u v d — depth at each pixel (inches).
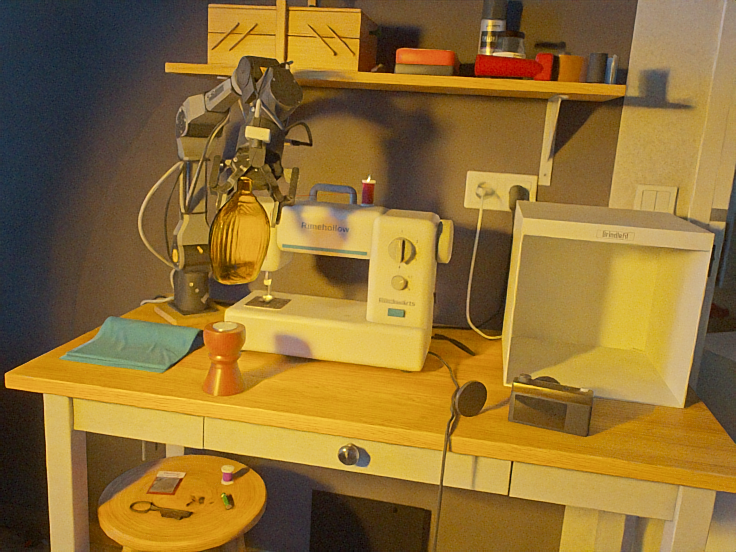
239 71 44.41
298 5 57.68
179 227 55.74
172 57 60.74
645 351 55.34
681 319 46.56
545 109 55.66
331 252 48.10
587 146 55.64
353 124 58.91
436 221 47.78
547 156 55.70
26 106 64.47
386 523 65.03
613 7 53.12
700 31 52.32
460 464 40.80
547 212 47.93
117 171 64.09
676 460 37.21
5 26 63.17
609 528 57.73
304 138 60.00
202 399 41.28
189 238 55.77
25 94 64.23
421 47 56.49
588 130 55.36
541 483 40.15
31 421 72.03
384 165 59.15
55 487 46.44
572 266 55.47
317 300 52.91
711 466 36.77
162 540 45.71
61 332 69.00
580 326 56.37
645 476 36.76
